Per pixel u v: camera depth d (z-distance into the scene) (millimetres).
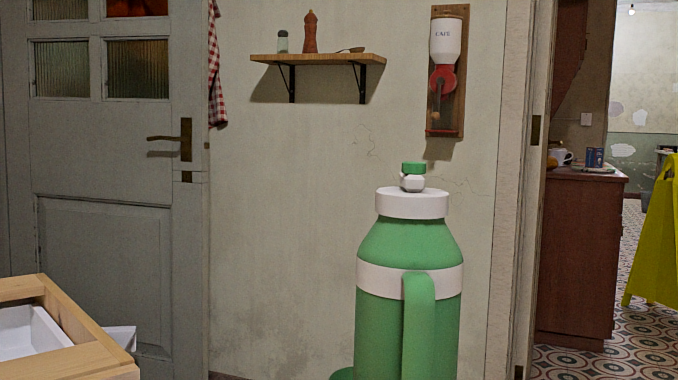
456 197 1789
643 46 8318
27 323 923
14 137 2071
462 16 1707
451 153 1780
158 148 1874
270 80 1978
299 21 1916
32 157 2054
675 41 8168
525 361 1922
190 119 1820
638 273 3341
